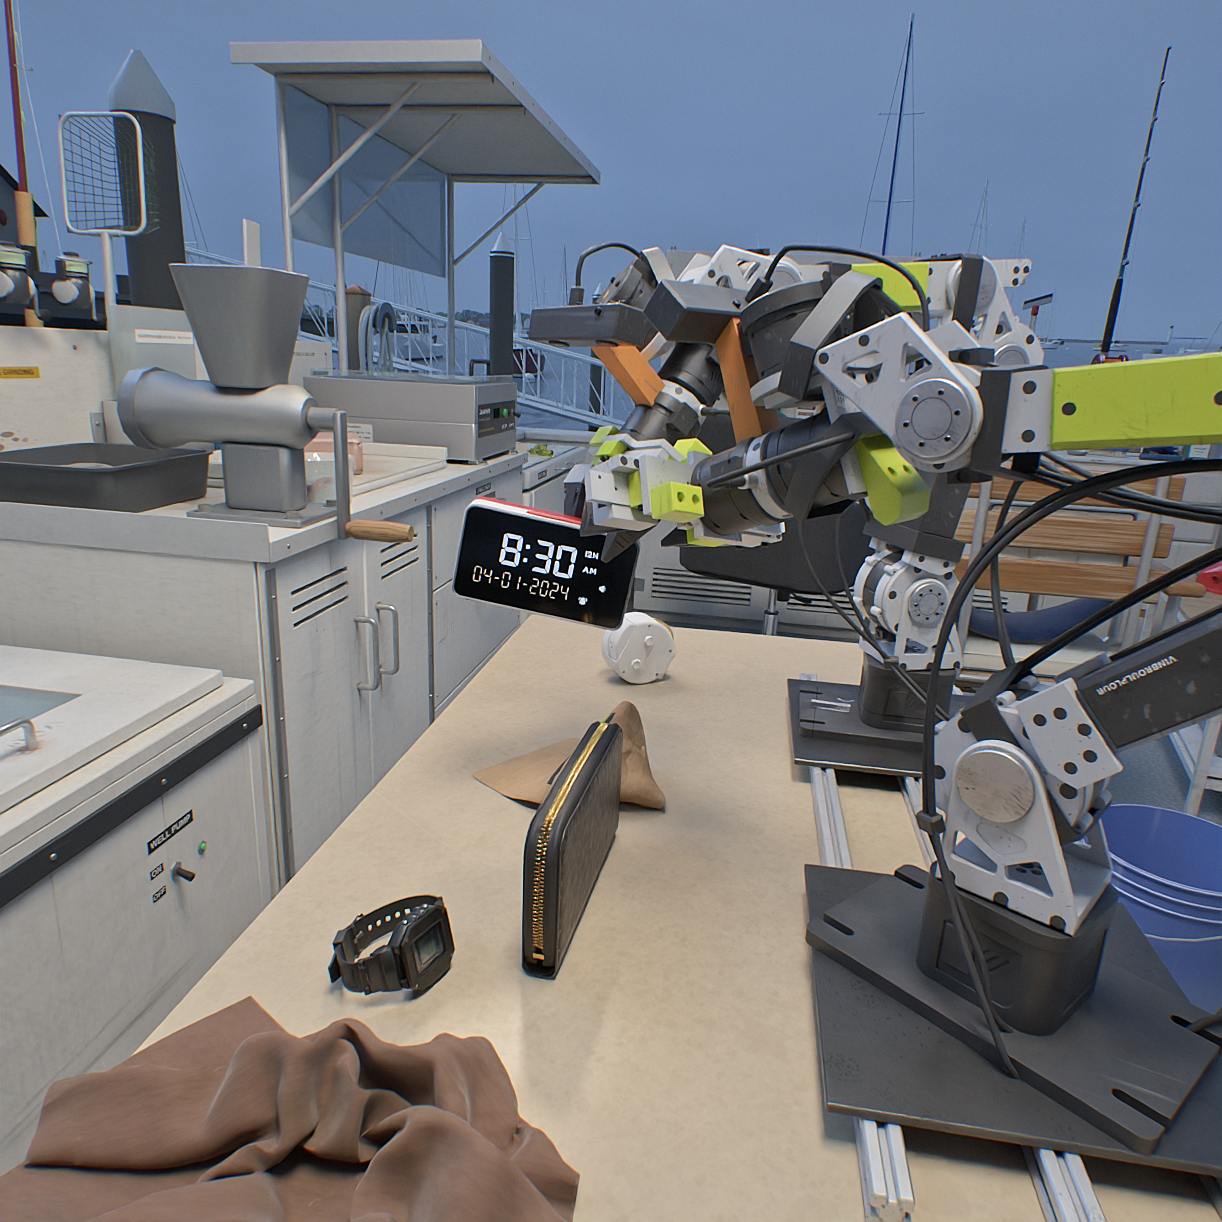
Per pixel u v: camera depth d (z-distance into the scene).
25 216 1.407
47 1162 0.418
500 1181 0.387
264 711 1.224
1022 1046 0.477
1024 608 3.686
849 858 0.682
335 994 0.542
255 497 1.290
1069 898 0.464
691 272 0.761
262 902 1.236
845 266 0.737
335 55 1.806
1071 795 0.459
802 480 0.528
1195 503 3.542
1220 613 0.411
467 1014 0.531
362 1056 0.460
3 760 0.869
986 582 1.909
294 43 1.814
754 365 0.580
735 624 3.960
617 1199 0.419
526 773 0.827
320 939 0.592
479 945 0.593
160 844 1.002
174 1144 0.418
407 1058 0.443
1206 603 2.863
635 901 0.649
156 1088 0.436
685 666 1.154
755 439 0.576
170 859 1.023
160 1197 0.375
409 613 1.668
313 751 1.342
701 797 0.809
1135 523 1.824
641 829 0.749
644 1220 0.409
